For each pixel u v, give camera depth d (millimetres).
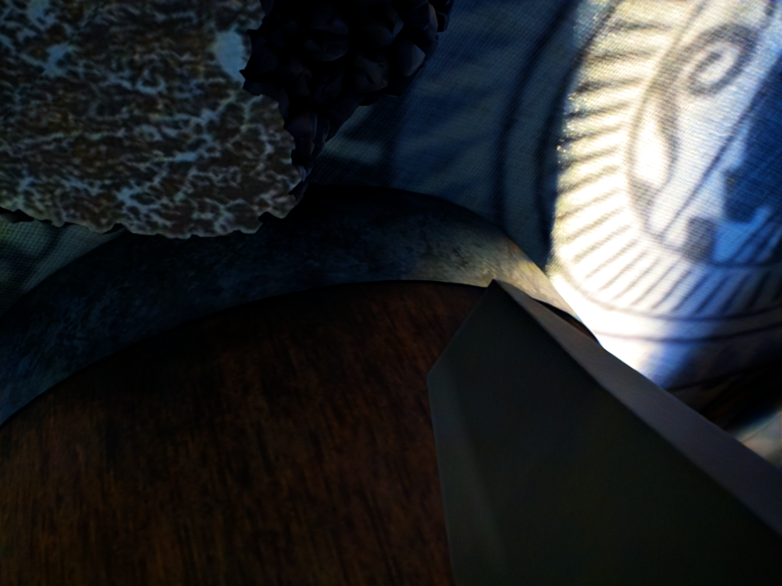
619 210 220
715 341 267
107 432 159
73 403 166
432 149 191
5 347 185
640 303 245
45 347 177
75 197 115
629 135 205
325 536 141
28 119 109
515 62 183
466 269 183
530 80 187
